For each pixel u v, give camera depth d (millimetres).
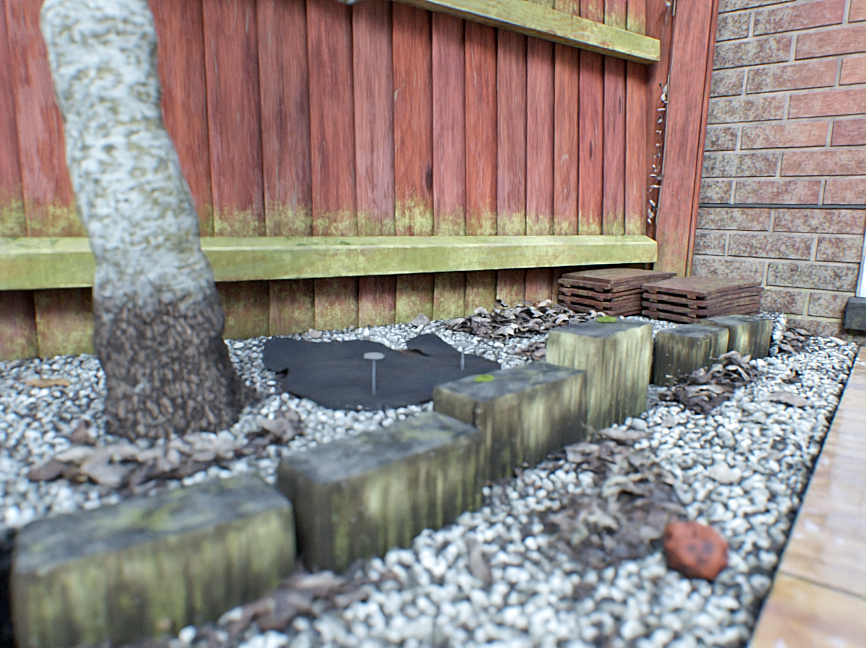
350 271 1226
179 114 1061
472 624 454
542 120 1547
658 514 580
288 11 1150
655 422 907
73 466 537
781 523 618
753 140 1645
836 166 1538
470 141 1419
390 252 1273
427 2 1266
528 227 1547
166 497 490
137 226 619
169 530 441
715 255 1745
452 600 487
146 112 612
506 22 1386
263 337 1180
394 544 561
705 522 617
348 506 516
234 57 1103
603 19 1653
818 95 1543
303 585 468
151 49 618
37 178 956
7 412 726
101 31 577
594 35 1553
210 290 680
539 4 1488
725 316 1384
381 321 1347
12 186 945
